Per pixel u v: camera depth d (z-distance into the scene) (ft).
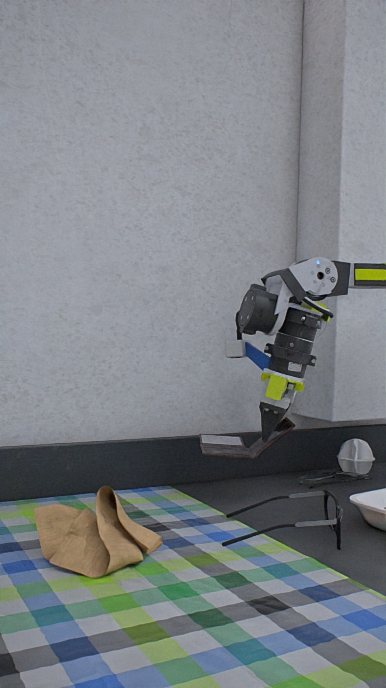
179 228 3.427
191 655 1.565
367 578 2.121
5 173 2.955
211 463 3.486
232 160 3.587
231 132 3.579
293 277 2.833
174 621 1.750
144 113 3.305
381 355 3.675
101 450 3.158
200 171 3.484
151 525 2.634
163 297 3.388
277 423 2.873
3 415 2.978
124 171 3.257
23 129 2.991
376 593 1.989
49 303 3.076
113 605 1.841
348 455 3.737
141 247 3.316
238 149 3.606
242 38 3.602
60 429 3.119
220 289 3.568
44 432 3.079
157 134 3.346
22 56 2.979
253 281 3.680
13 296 2.988
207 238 3.517
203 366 3.524
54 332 3.092
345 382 3.538
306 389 3.704
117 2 3.213
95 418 3.210
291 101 3.789
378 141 3.623
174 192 3.406
